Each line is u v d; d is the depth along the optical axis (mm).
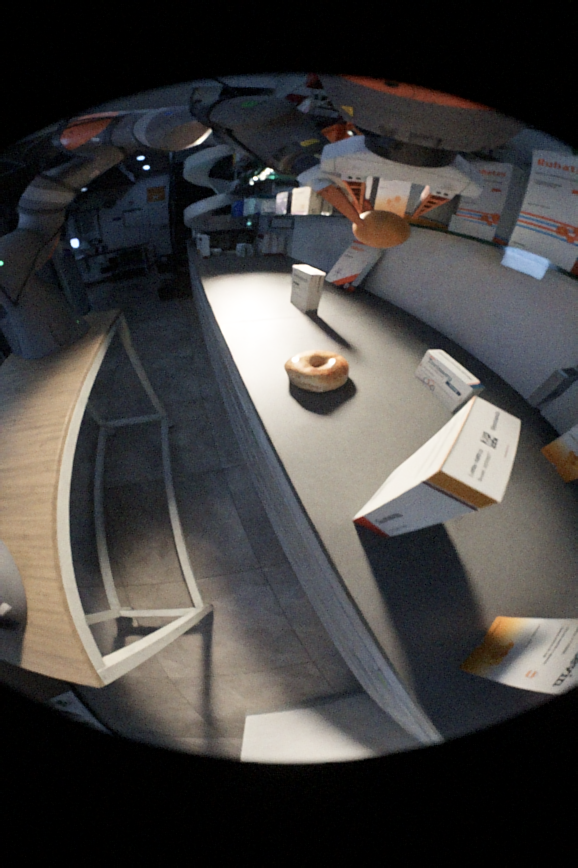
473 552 206
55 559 214
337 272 729
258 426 436
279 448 294
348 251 680
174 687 376
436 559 203
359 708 260
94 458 1199
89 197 2361
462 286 441
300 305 553
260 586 842
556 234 107
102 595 693
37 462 310
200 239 994
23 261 294
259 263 972
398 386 388
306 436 308
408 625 151
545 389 274
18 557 193
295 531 421
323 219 755
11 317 408
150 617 664
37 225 250
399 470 244
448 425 181
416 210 161
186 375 1720
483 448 125
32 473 295
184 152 2297
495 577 179
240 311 549
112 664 133
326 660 573
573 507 233
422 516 154
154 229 3836
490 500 104
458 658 107
